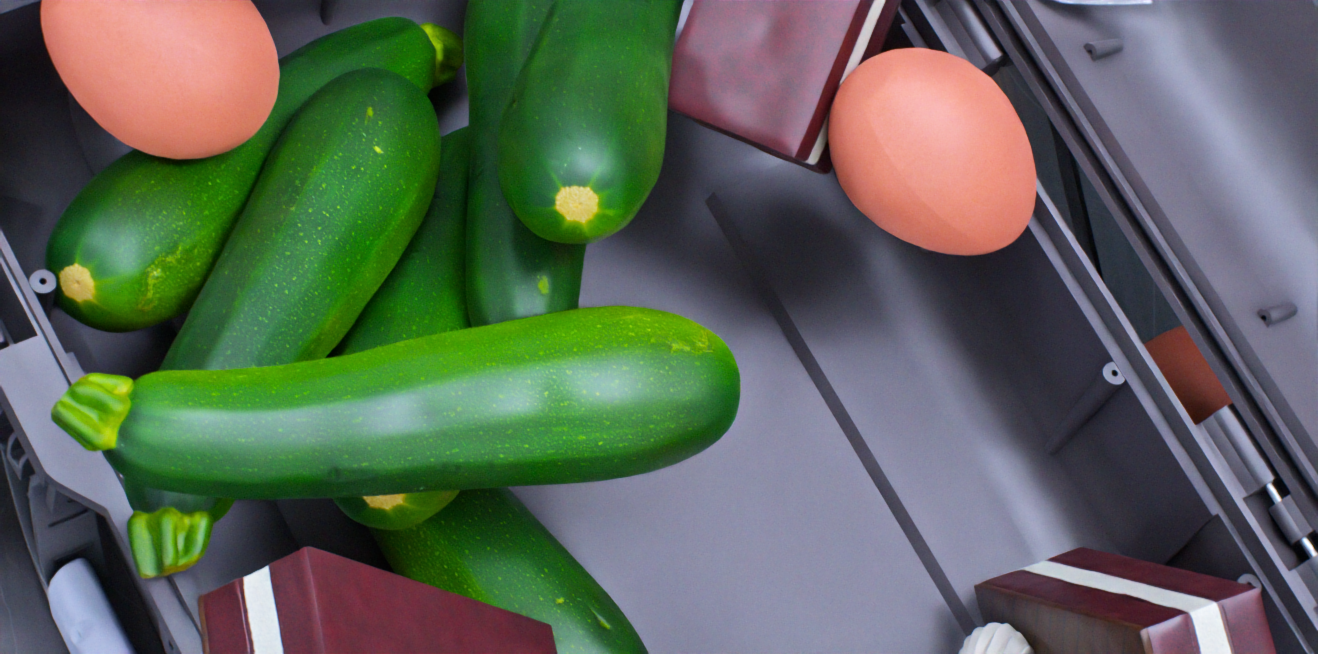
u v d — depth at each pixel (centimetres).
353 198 97.8
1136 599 97.8
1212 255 103.2
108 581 101.0
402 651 91.0
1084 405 105.6
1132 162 103.8
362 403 90.0
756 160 114.3
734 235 112.2
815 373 110.6
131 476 88.9
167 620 92.8
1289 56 104.0
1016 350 108.9
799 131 101.5
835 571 107.7
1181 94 106.0
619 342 92.7
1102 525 108.1
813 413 110.1
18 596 102.0
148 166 99.1
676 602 106.0
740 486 108.4
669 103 103.0
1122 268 116.2
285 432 89.1
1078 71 105.0
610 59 97.2
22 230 106.9
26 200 107.5
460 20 113.7
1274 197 104.7
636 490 107.5
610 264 111.0
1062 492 109.2
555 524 106.3
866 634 107.0
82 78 96.4
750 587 106.8
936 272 111.5
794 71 101.7
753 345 110.8
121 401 88.2
